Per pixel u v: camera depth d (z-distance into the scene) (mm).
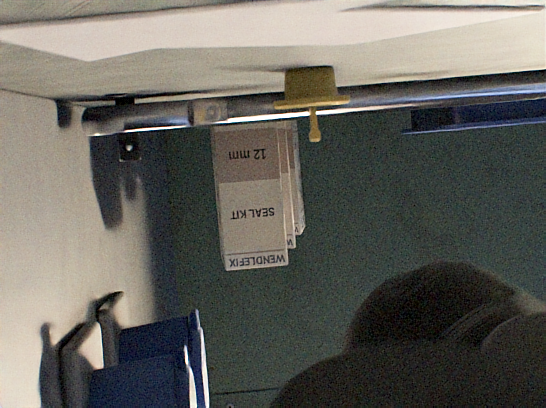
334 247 1347
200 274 1345
